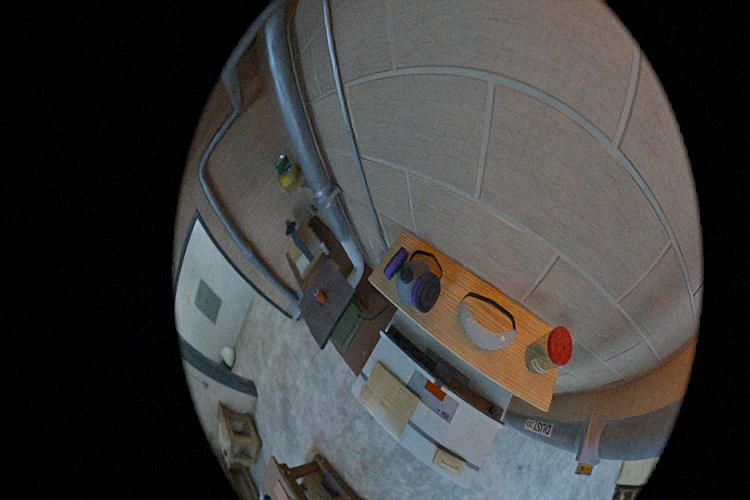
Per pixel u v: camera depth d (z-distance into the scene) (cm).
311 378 150.8
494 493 97.5
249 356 141.3
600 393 40.5
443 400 77.5
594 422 23.0
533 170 21.6
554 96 12.5
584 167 15.3
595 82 6.9
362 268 112.3
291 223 119.4
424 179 38.1
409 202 47.6
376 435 131.1
